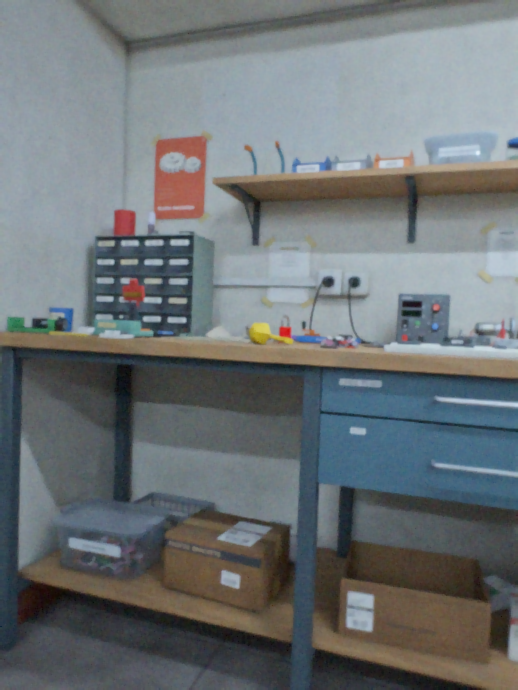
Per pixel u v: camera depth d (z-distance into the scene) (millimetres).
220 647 1550
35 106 1588
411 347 1093
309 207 1810
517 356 1029
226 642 1575
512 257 1606
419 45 1680
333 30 1767
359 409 1148
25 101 1550
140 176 2019
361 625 1277
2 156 1481
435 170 1430
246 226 1886
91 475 1943
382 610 1263
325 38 1776
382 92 1721
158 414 2023
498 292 1626
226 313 1920
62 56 1686
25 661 1451
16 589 1509
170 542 1475
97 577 1534
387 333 1737
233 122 1891
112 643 1548
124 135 2028
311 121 1799
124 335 1318
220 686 1383
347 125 1760
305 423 1186
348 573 1392
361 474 1151
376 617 1267
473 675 1161
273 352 1174
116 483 2006
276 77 1835
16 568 1504
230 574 1404
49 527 1744
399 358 1087
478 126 1631
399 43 1699
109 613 1706
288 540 1549
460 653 1217
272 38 1835
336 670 1467
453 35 1647
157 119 1989
